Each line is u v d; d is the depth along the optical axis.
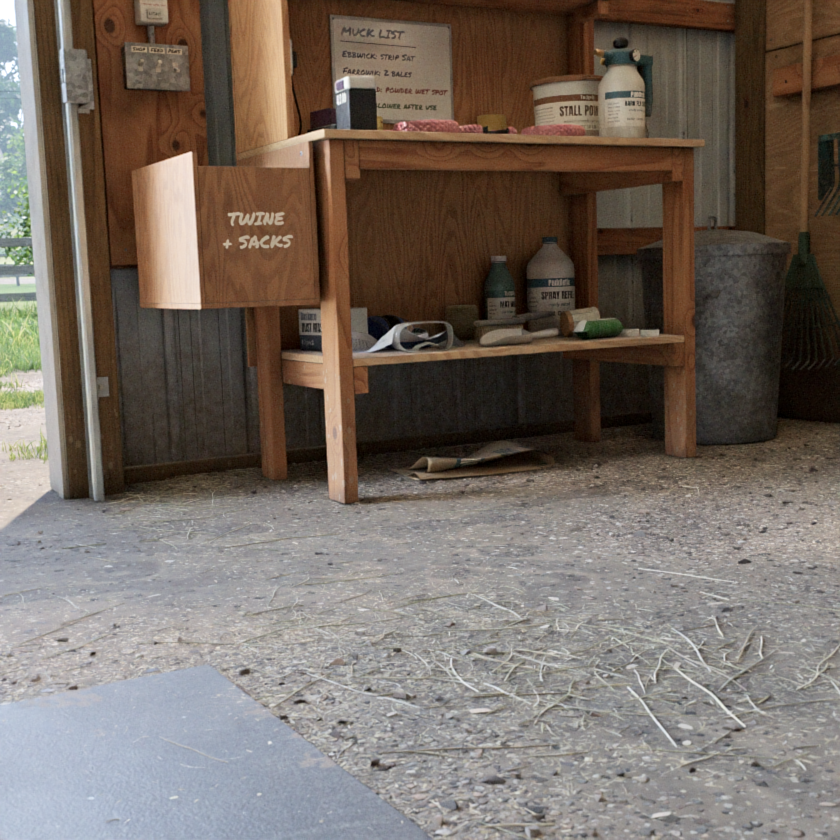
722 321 3.532
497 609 1.931
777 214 4.084
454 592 2.042
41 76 2.953
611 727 1.420
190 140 3.249
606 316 4.072
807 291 3.892
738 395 3.571
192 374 3.389
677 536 2.410
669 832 1.154
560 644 1.740
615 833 1.156
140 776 1.322
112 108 3.142
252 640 1.815
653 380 3.718
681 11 4.065
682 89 4.159
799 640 1.721
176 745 1.406
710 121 4.219
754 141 4.145
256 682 1.629
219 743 1.407
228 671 1.679
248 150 3.136
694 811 1.196
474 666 1.658
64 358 3.036
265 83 2.998
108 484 3.116
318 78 3.290
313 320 3.178
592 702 1.504
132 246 3.197
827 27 3.839
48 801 1.267
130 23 3.147
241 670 1.664
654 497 2.824
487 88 3.550
